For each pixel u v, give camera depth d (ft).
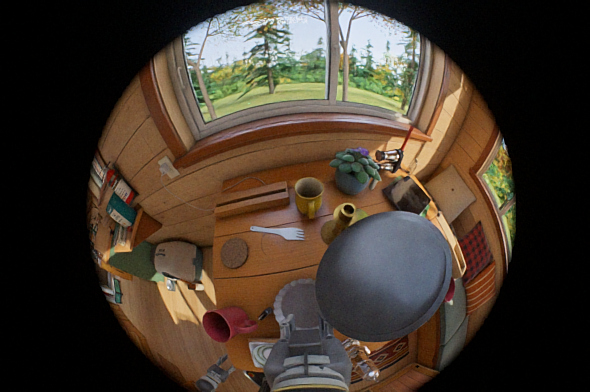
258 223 1.269
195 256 2.915
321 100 1.255
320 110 1.350
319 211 1.322
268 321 0.777
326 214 1.301
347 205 0.840
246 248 1.108
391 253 0.493
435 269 0.282
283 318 0.773
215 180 1.612
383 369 1.059
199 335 1.815
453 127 1.066
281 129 1.155
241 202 1.274
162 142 0.779
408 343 1.445
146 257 2.101
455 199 1.716
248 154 1.440
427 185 2.600
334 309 0.460
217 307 0.801
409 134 1.236
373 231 0.663
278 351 0.248
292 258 1.077
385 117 1.458
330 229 1.166
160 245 2.201
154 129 0.579
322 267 0.709
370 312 0.355
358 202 1.368
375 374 0.174
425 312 0.200
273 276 0.994
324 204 1.366
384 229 0.619
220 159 1.363
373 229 0.674
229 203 1.330
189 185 1.497
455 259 0.713
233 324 0.560
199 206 1.951
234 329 0.531
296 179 1.578
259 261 1.064
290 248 1.127
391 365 1.069
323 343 0.289
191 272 2.533
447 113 0.832
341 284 0.547
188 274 2.392
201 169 1.370
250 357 0.544
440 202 2.173
